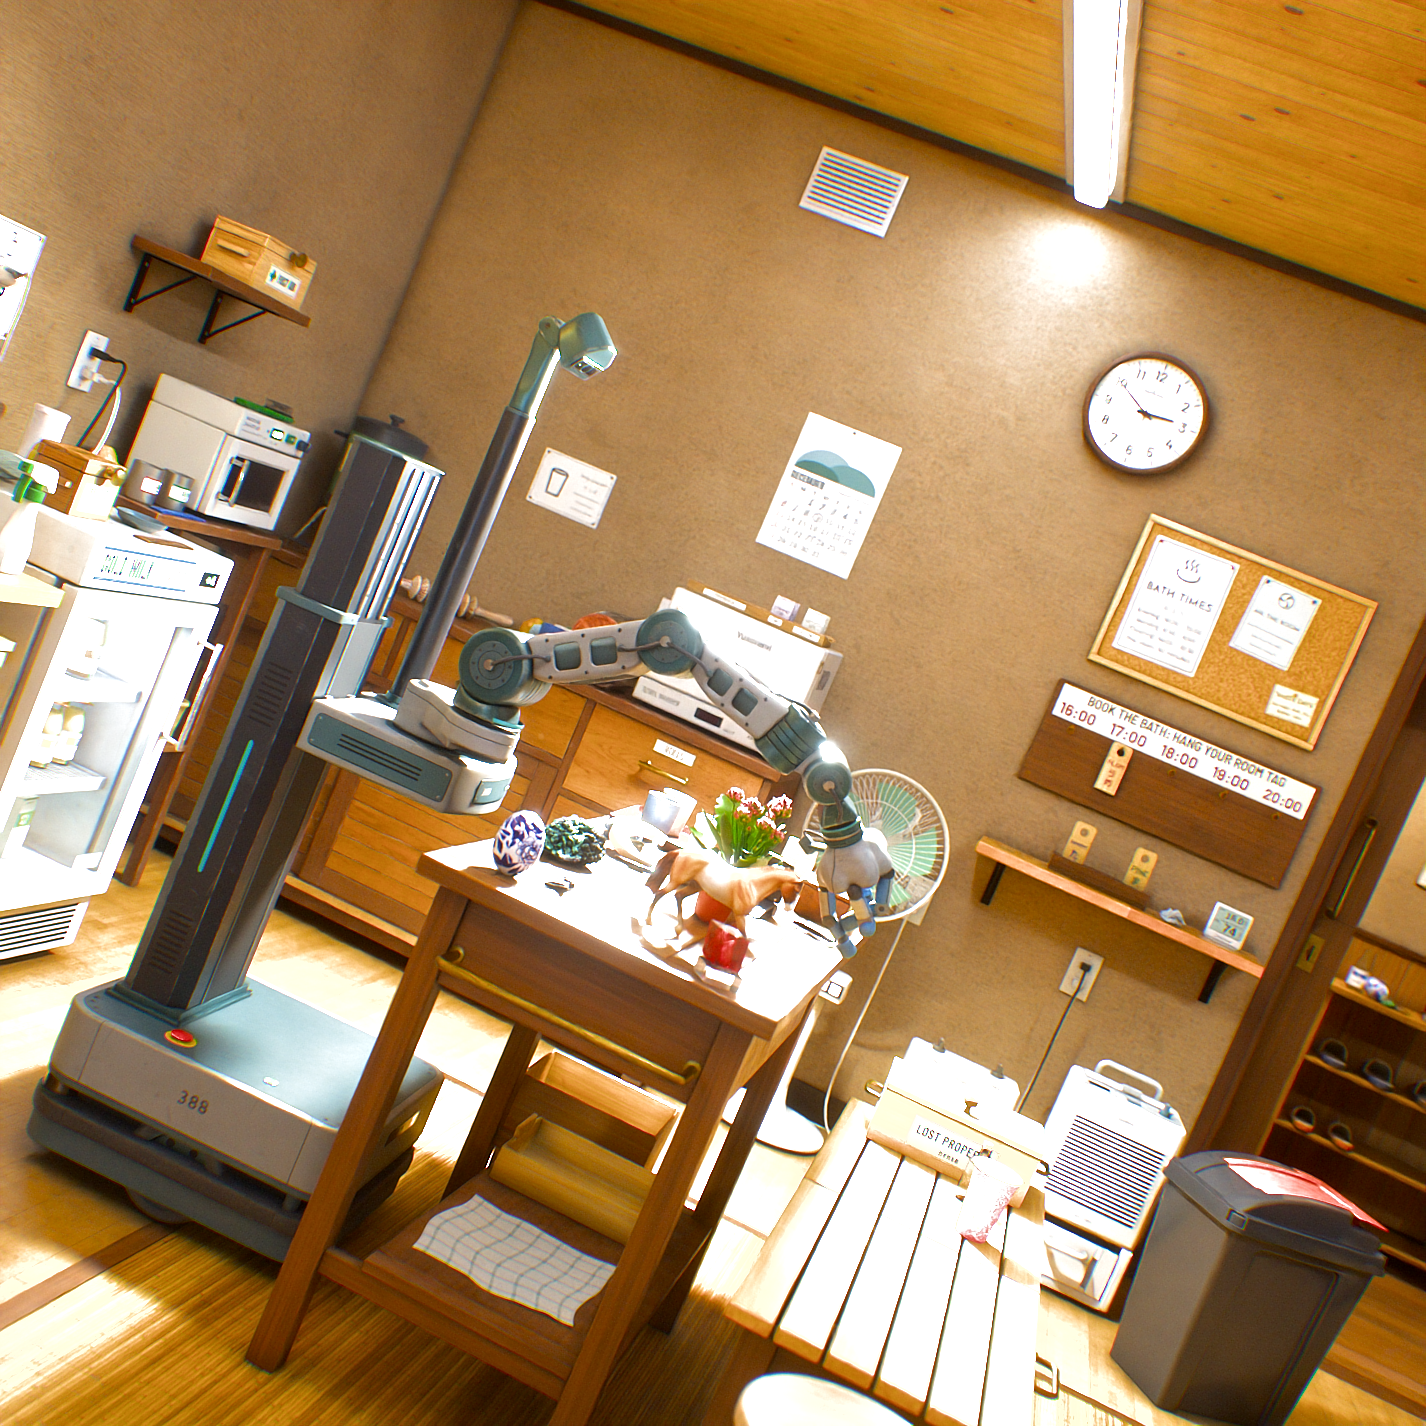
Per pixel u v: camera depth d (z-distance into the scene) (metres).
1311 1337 3.474
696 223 4.408
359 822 4.126
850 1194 2.518
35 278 3.179
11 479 3.006
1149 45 3.196
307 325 3.788
